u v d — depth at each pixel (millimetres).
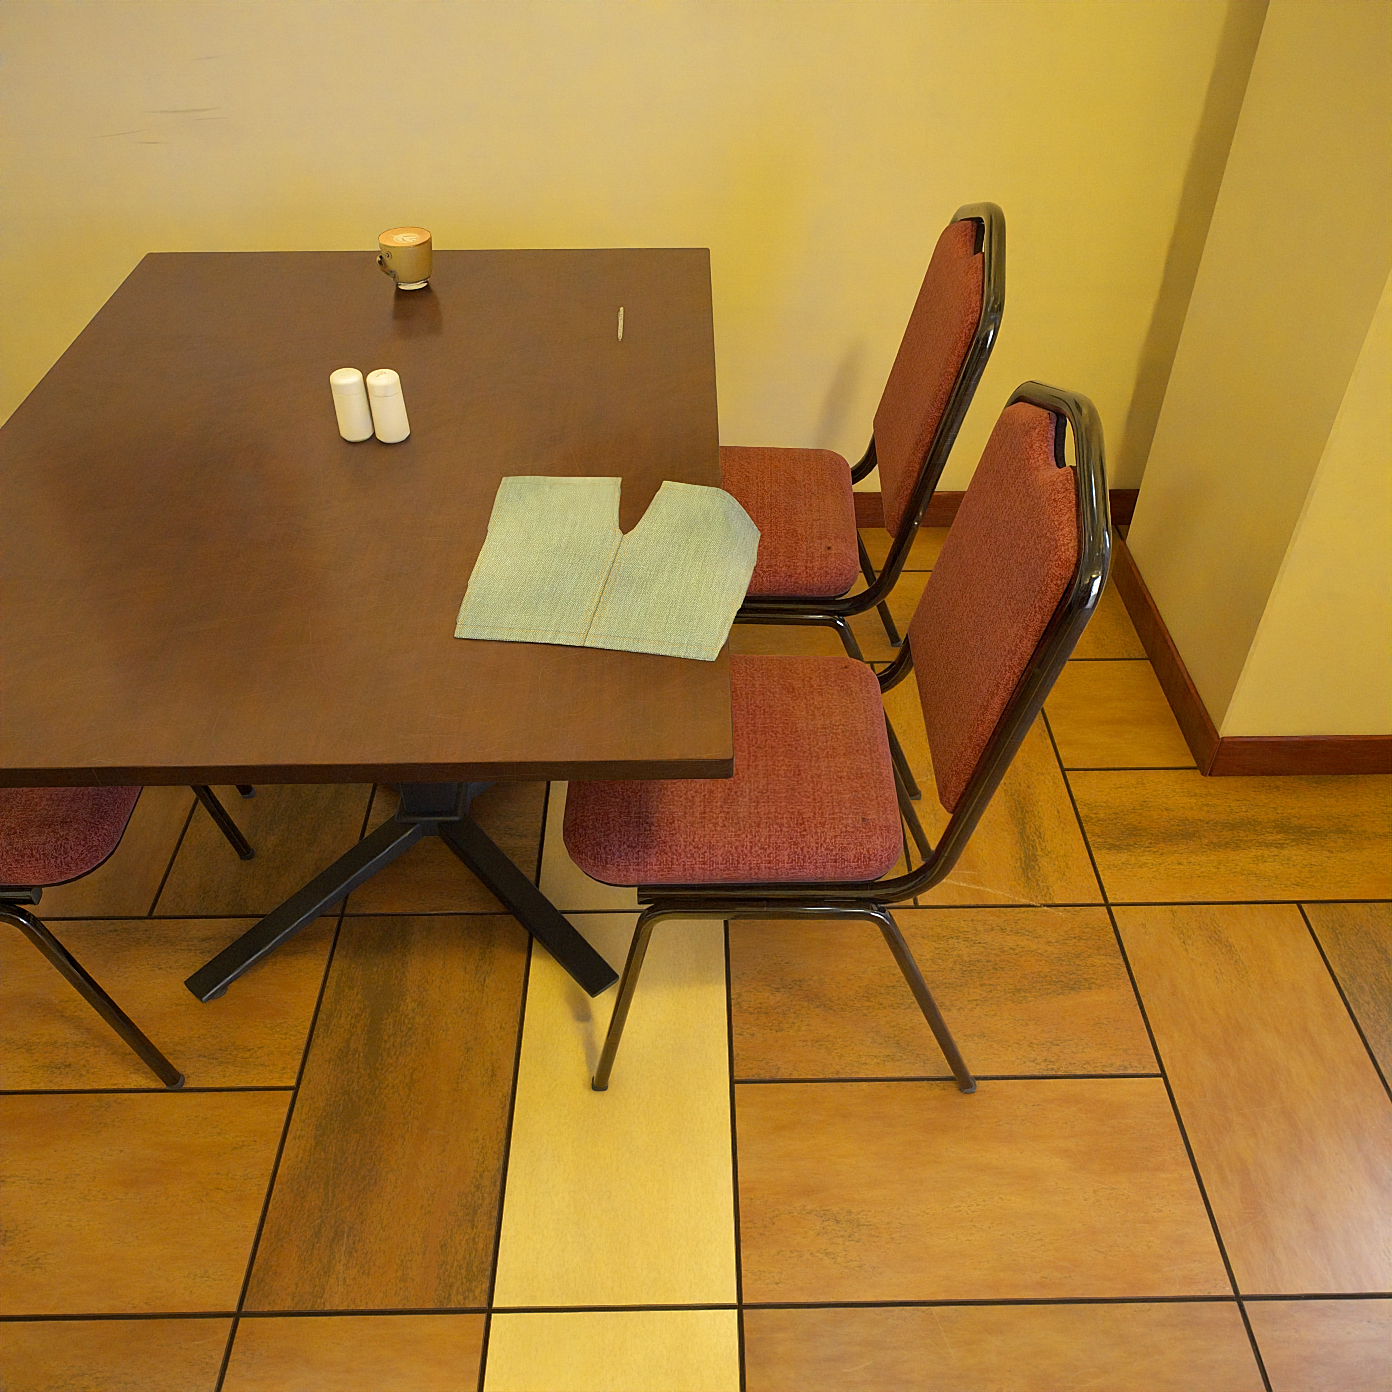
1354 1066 1747
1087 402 1271
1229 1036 1785
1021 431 1361
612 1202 1601
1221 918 1946
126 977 1869
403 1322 1489
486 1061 1758
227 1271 1535
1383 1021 1803
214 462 1559
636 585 1353
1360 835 2078
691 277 1991
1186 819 2107
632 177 2284
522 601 1332
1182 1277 1526
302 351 1795
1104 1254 1548
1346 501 1825
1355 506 1831
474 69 2159
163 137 2226
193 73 2157
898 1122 1684
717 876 1456
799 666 1683
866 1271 1533
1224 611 2112
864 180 2293
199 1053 1769
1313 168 1794
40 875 1457
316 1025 1804
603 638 1283
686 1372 1445
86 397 1691
